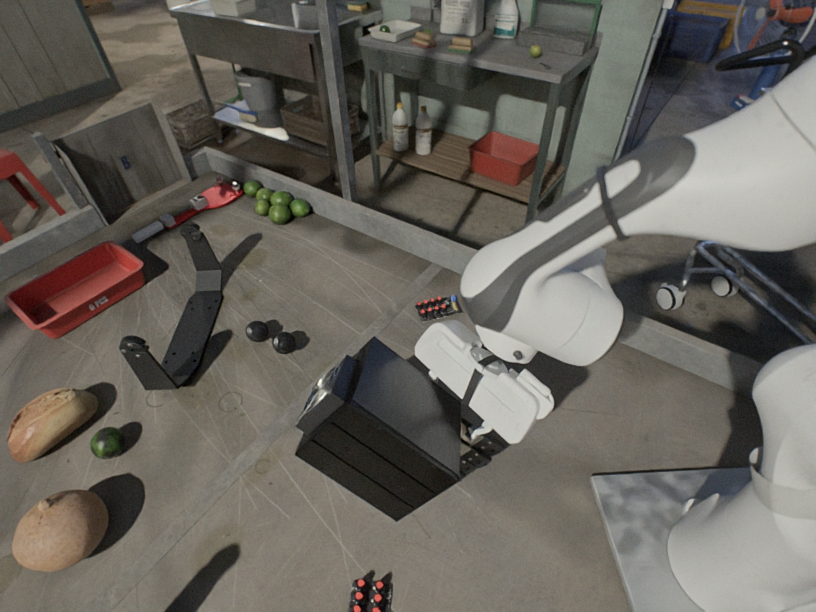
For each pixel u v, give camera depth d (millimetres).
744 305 1984
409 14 2369
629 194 339
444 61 1953
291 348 917
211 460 789
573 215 381
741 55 1403
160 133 1365
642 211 340
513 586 643
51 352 972
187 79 4235
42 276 1059
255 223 1290
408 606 629
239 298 1074
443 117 2643
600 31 1916
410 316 1019
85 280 1131
